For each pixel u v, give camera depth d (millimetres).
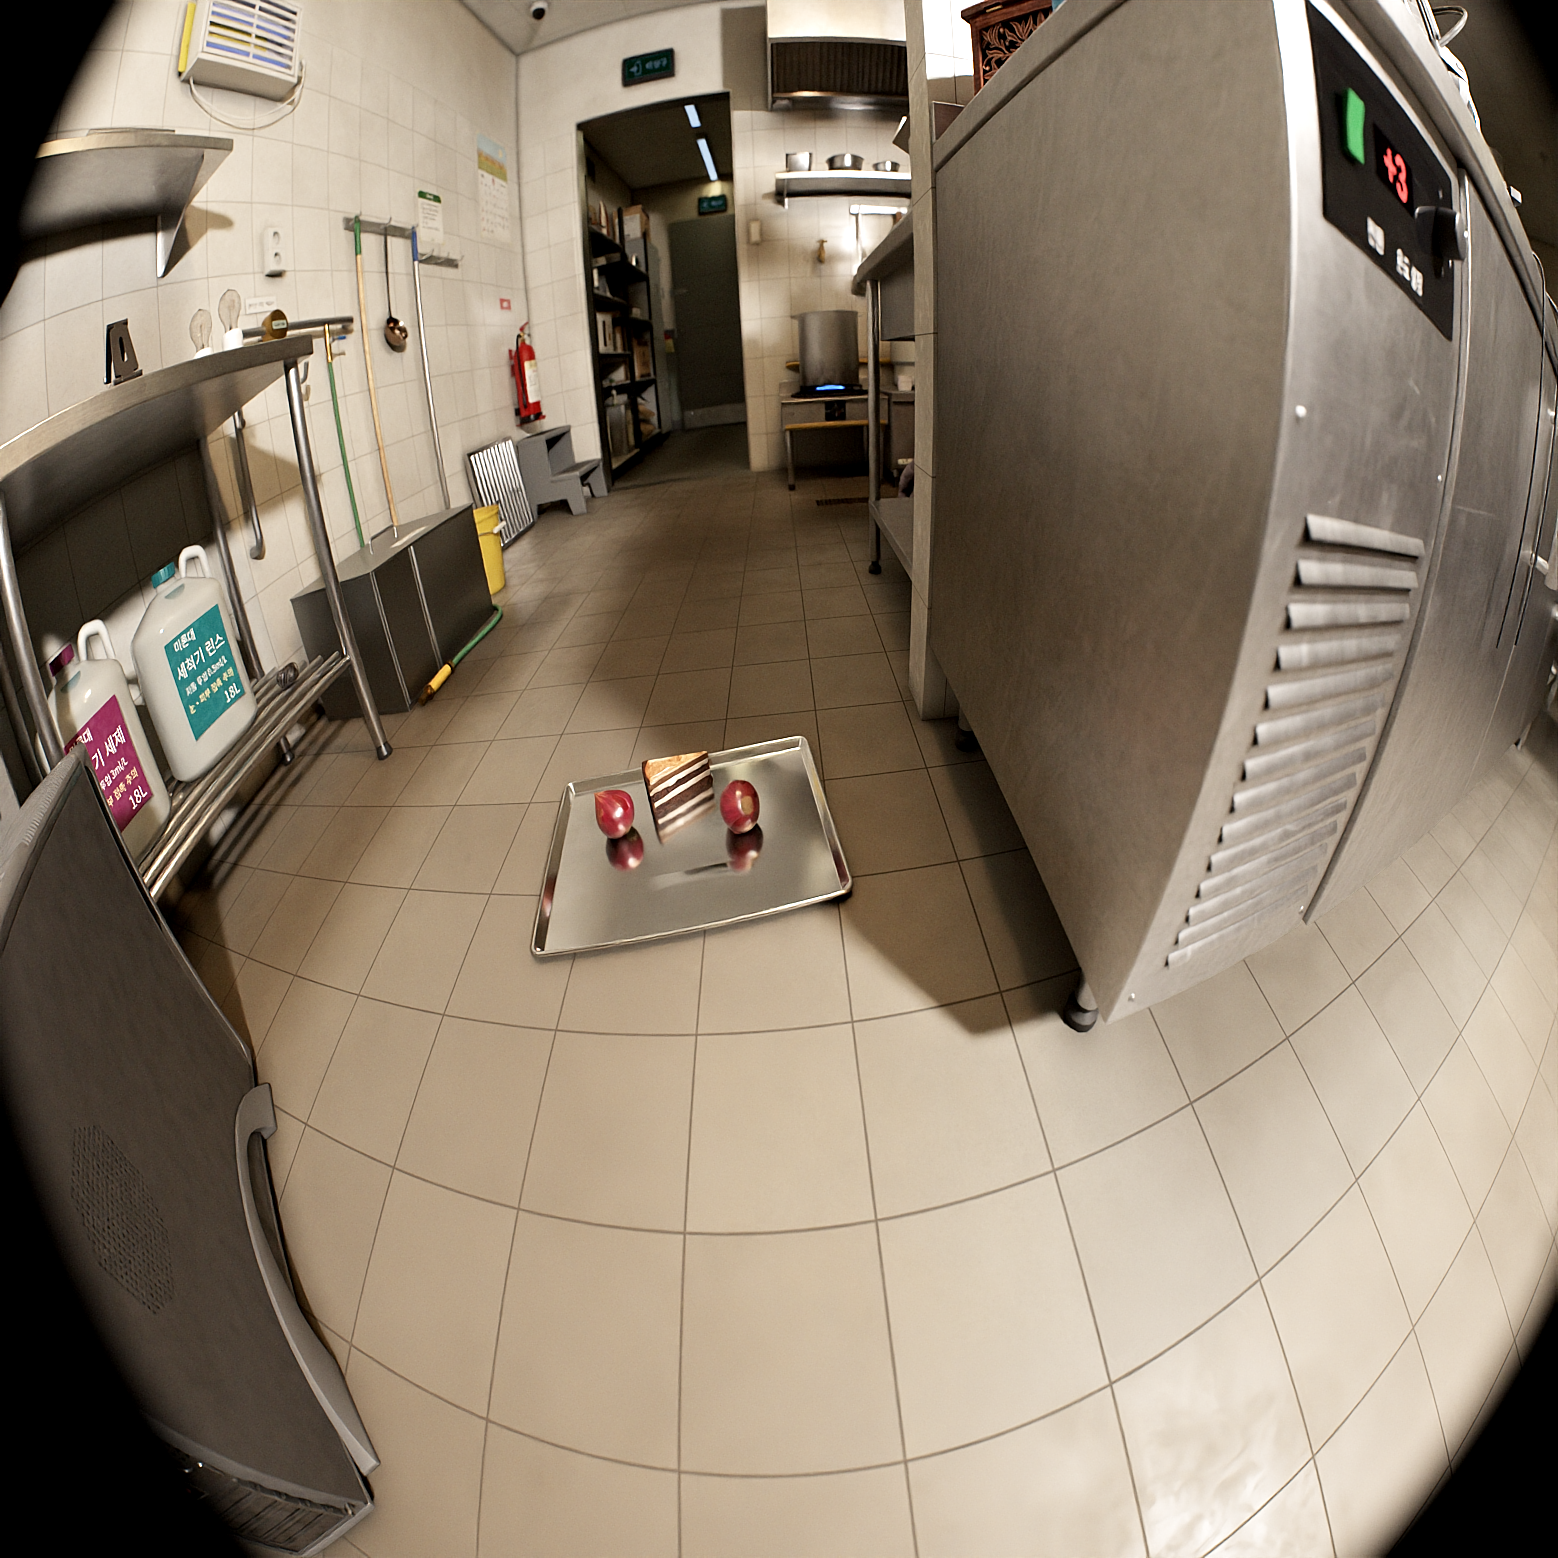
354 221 1079
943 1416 253
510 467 2533
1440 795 386
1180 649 300
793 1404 273
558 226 2493
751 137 2423
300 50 533
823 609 1501
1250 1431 136
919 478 934
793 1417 263
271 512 952
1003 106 412
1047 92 326
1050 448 458
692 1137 471
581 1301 325
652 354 4603
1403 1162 226
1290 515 209
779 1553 167
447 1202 366
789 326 2924
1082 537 419
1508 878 370
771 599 1580
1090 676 424
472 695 1232
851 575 1704
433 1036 521
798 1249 384
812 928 686
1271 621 236
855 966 636
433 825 842
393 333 1461
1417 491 203
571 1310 317
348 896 681
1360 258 144
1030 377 478
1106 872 403
